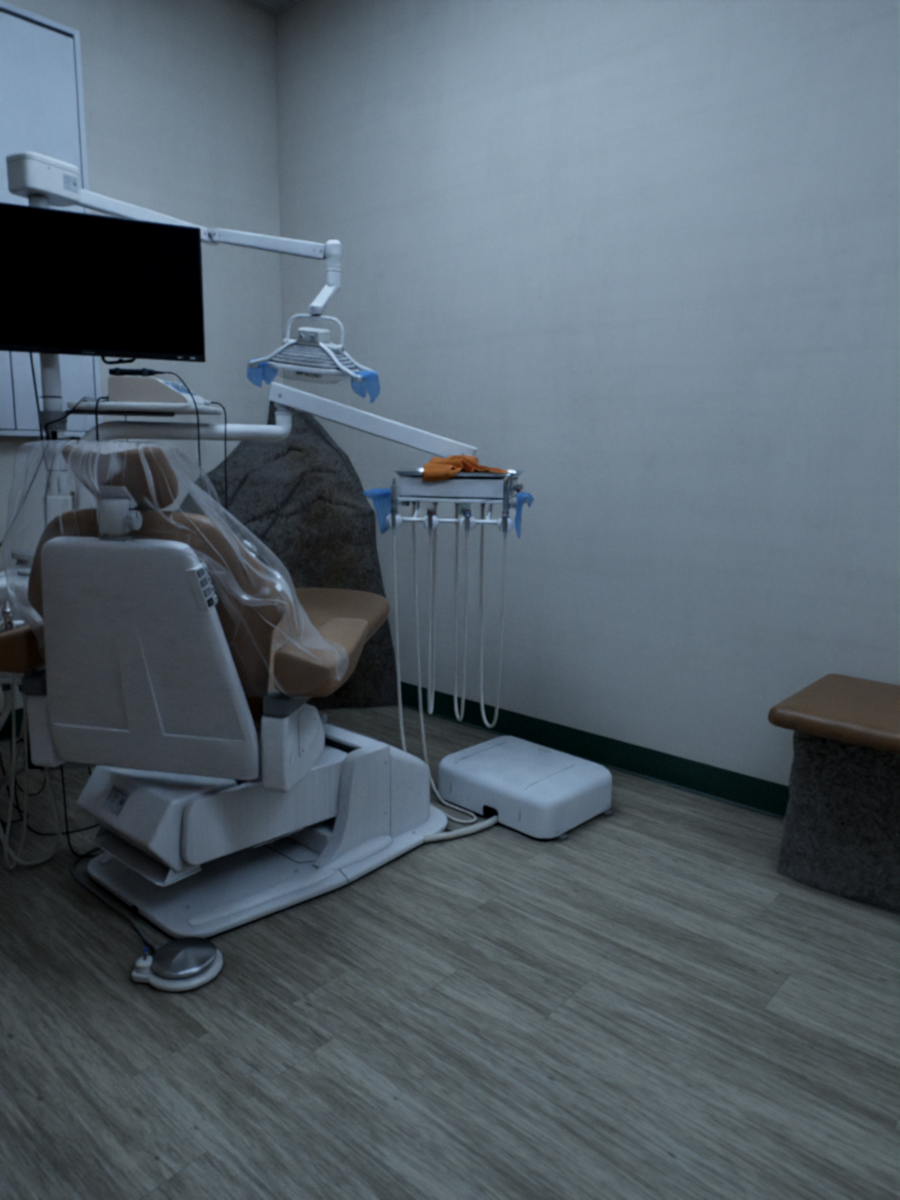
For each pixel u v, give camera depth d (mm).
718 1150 1302
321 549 3392
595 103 2586
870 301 2157
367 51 3165
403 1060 1481
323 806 2114
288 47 3442
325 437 3566
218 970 1705
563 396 2795
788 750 2448
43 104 2801
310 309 2346
